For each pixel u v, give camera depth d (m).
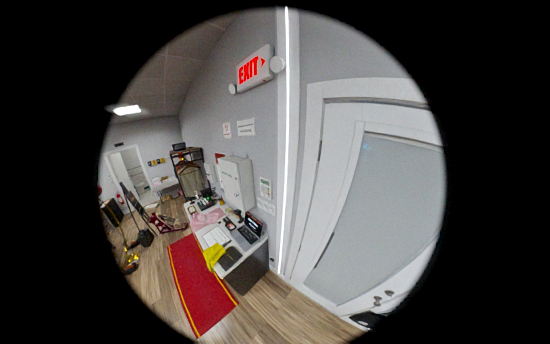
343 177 0.449
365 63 0.224
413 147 0.235
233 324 0.775
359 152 0.385
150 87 0.956
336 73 0.304
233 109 0.796
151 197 3.256
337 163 0.448
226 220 1.278
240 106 0.730
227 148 1.065
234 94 0.726
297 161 0.588
